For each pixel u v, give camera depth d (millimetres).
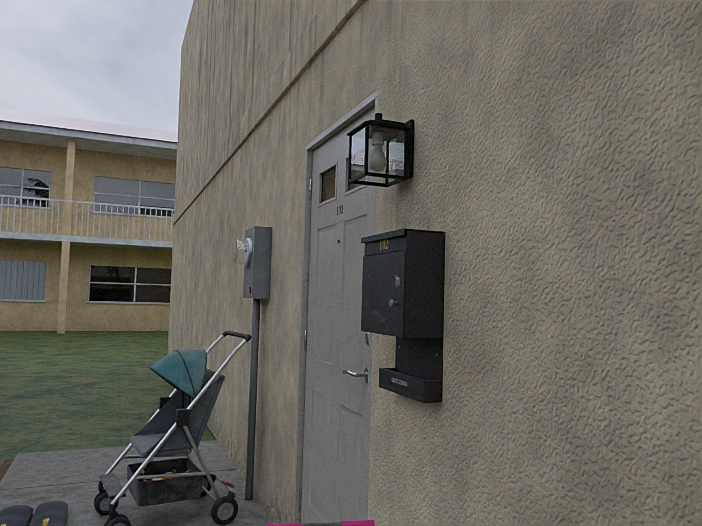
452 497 1582
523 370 1333
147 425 3434
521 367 1340
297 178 3131
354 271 2396
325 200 2876
